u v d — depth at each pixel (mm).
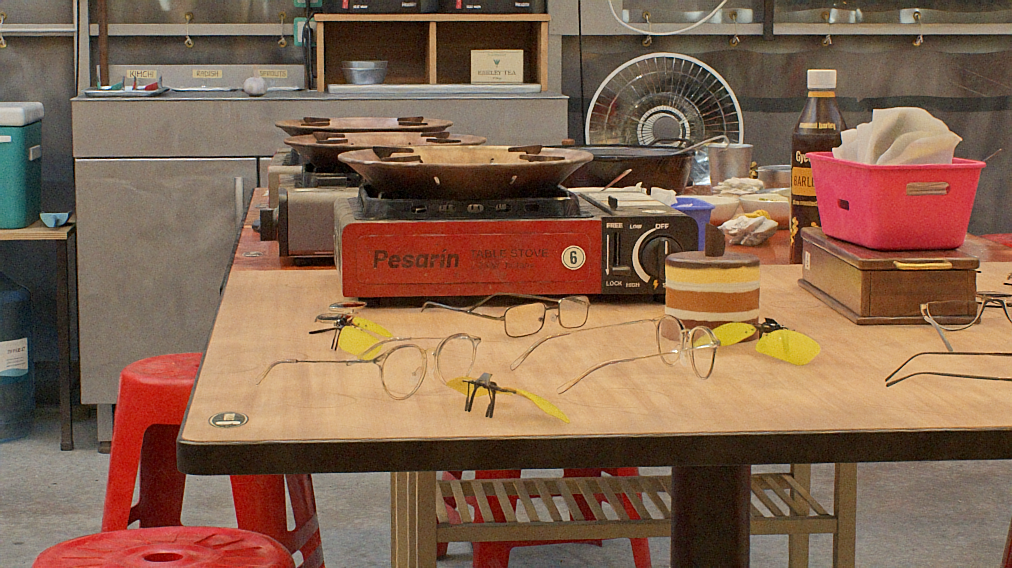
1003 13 5608
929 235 2023
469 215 2108
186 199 4820
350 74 5173
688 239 2103
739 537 1959
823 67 7106
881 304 1980
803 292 2205
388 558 4016
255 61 5450
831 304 2086
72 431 5212
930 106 5636
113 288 4832
